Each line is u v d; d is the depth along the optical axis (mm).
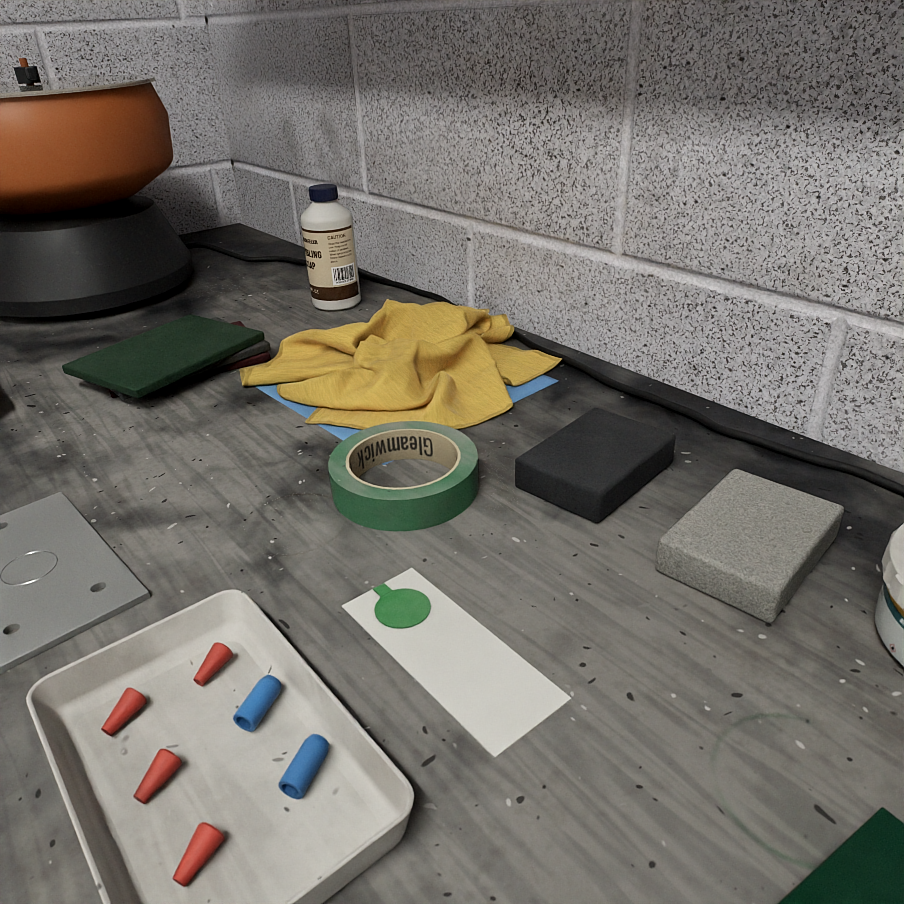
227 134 1176
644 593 414
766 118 506
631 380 651
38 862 294
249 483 530
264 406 637
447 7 707
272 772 322
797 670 362
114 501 517
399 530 473
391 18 771
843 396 533
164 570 449
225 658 371
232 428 604
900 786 307
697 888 275
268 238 1136
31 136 729
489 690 358
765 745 326
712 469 521
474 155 746
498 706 349
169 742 338
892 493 487
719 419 583
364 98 858
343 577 437
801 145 494
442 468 537
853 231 488
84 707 356
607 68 590
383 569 441
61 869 291
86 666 356
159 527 488
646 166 594
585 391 636
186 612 382
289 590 429
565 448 506
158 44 1069
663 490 501
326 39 875
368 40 814
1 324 846
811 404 555
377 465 545
